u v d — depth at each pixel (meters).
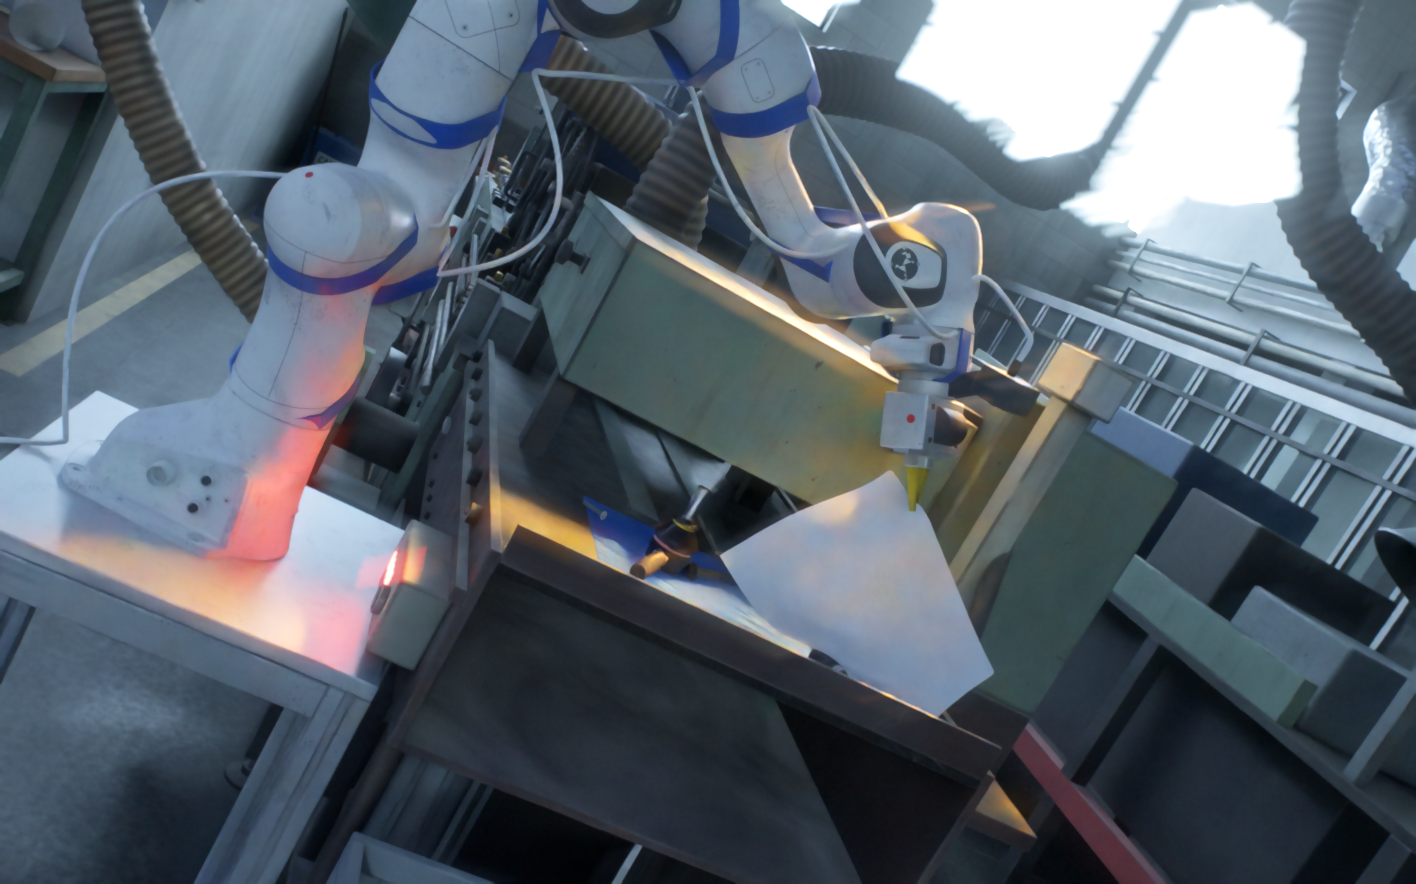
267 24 5.222
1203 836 3.047
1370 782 2.807
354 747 1.774
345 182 1.026
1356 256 1.994
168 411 1.142
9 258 3.734
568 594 1.051
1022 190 2.385
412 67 1.061
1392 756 3.037
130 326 4.292
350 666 1.067
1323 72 2.001
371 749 1.845
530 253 2.412
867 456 1.435
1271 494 3.877
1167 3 2.420
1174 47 2.414
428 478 1.744
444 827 1.387
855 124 8.644
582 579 1.050
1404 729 2.620
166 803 2.117
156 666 2.478
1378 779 2.926
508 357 1.869
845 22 8.431
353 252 1.033
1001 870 3.520
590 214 1.746
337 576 1.220
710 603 1.240
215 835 2.108
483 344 1.932
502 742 1.156
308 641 1.068
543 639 1.437
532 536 1.031
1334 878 2.785
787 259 1.266
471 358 1.847
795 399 1.399
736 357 1.372
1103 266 9.279
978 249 1.243
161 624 1.014
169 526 1.108
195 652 1.026
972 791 1.188
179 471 1.115
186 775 2.214
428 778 1.363
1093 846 3.234
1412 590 2.211
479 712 1.187
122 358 3.966
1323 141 1.998
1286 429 5.666
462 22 1.051
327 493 1.986
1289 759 2.919
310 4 6.027
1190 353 6.550
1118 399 1.359
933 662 1.298
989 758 1.175
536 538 1.032
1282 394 5.777
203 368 4.292
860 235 1.183
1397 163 2.343
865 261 1.172
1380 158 2.383
